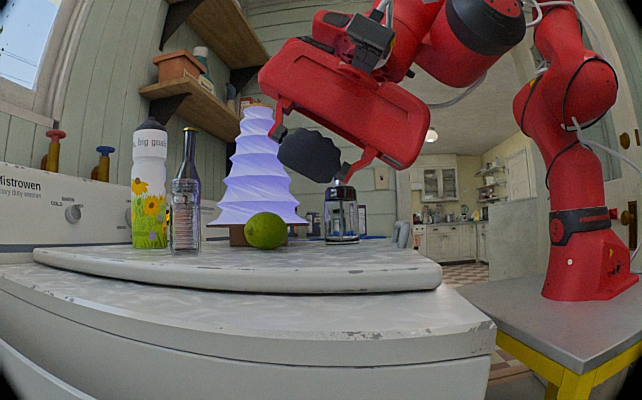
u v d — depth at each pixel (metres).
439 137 5.685
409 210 1.589
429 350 0.157
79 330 0.194
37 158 0.526
